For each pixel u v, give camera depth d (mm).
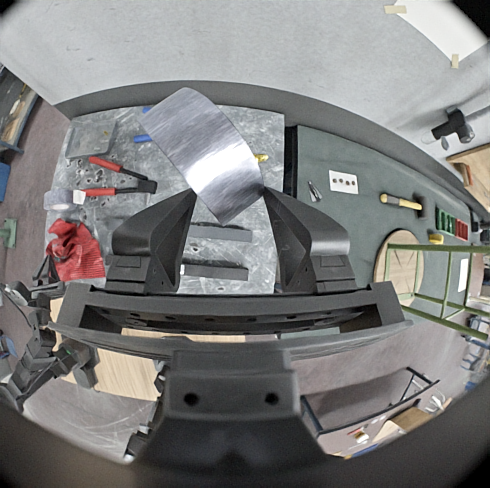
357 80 297
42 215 1291
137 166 493
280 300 66
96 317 69
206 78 390
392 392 1621
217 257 515
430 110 262
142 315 66
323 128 560
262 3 151
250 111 509
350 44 199
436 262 625
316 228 77
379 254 581
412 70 181
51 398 1319
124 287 67
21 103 963
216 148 94
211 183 103
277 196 114
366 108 387
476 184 355
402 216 598
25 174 1246
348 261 75
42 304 274
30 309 1296
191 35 239
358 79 292
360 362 1539
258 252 522
